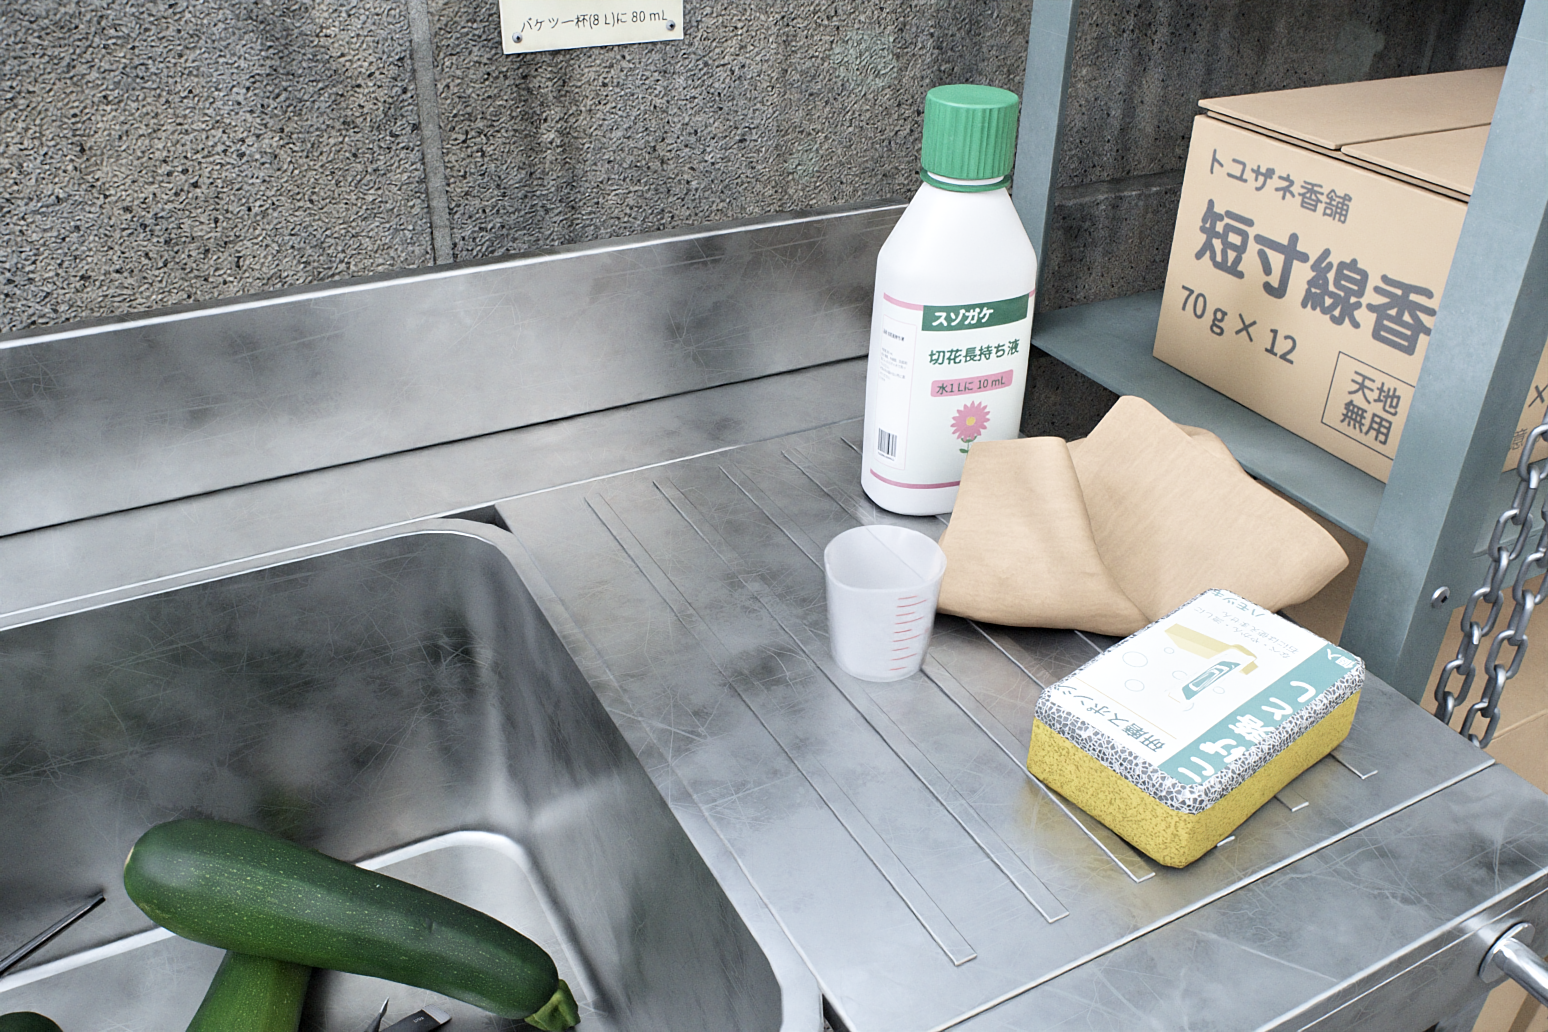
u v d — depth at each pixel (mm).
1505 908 415
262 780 605
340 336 602
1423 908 404
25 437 555
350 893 543
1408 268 600
